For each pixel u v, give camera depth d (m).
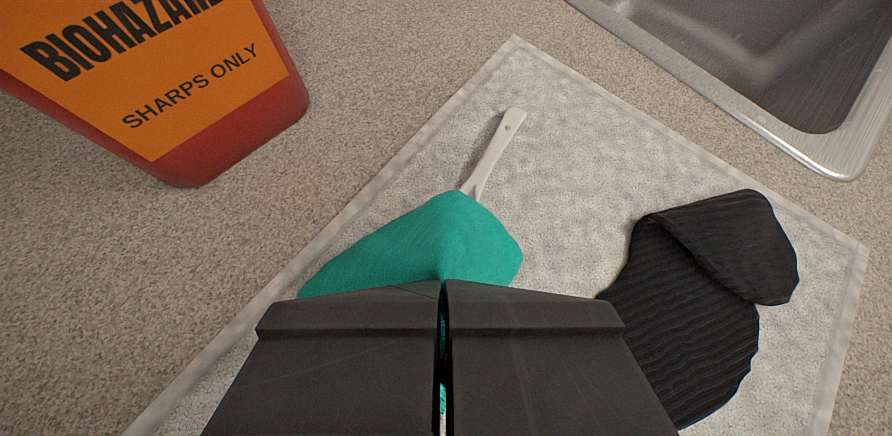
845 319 0.203
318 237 0.196
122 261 0.187
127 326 0.176
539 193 0.218
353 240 0.197
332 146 0.223
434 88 0.247
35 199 0.195
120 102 0.140
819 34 0.433
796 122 0.333
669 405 0.174
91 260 0.186
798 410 0.183
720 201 0.207
